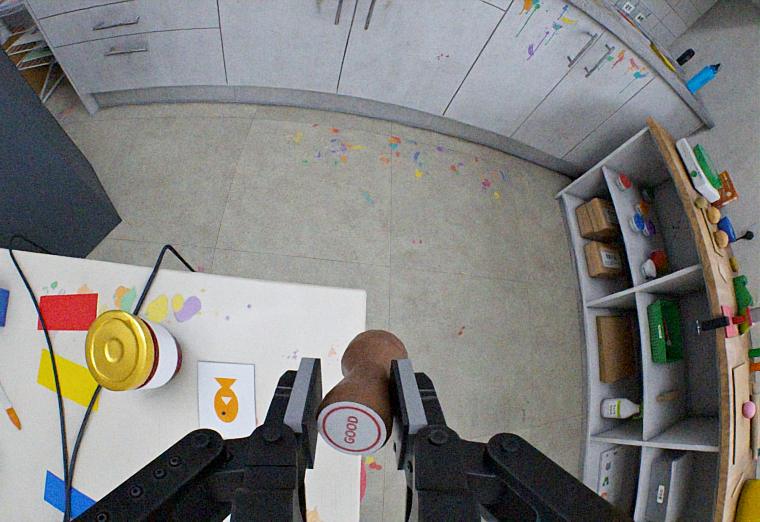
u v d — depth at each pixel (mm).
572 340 1170
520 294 1162
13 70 327
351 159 1153
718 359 516
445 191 1216
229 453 64
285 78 961
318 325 354
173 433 272
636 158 968
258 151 1070
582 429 1047
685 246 957
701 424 656
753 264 617
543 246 1274
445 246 1136
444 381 983
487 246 1187
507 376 1044
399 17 721
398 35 789
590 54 708
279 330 342
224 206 976
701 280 735
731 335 496
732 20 476
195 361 305
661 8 688
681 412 806
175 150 987
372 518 785
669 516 528
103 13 507
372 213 1102
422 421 78
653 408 760
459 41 788
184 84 908
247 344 327
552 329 1156
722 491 358
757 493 310
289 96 1121
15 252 255
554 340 1144
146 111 1002
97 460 227
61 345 253
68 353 254
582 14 577
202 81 913
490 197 1272
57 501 184
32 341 237
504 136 1298
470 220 1203
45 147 419
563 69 806
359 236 1064
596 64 710
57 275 274
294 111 1167
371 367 113
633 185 1119
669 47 858
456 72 920
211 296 332
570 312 1210
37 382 225
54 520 172
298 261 986
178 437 272
